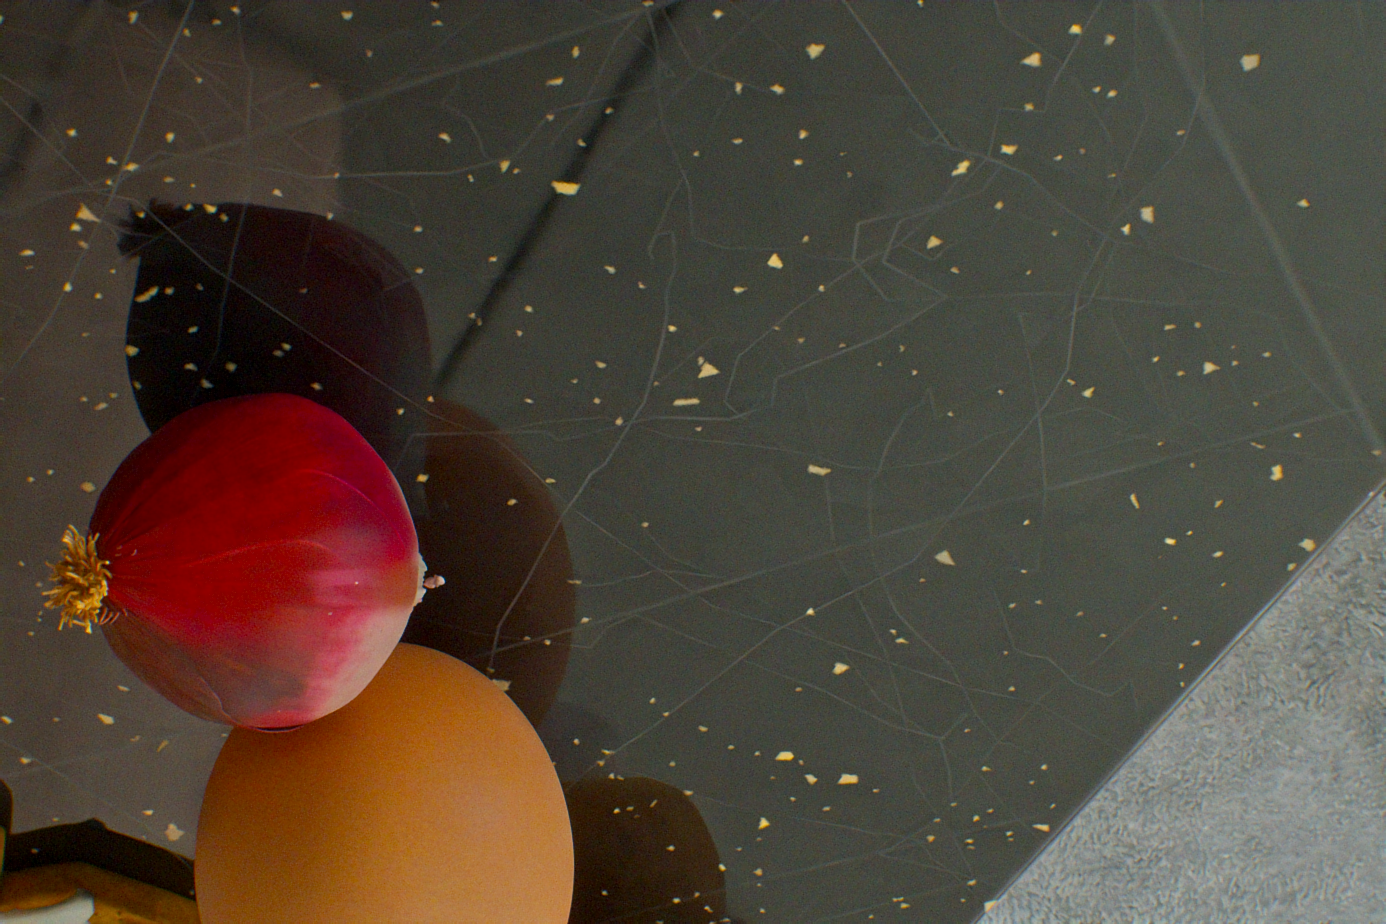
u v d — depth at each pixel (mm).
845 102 285
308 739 305
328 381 307
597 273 298
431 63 280
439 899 305
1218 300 303
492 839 307
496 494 319
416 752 304
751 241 296
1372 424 315
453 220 293
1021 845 361
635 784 352
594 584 328
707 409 311
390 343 304
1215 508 323
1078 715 345
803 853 361
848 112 285
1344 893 1778
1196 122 287
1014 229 296
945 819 358
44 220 292
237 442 289
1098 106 286
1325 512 324
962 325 304
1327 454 318
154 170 288
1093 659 339
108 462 314
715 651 336
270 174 288
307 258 296
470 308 301
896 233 296
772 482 318
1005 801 356
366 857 302
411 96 283
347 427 297
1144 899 1775
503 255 296
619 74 282
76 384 306
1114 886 1768
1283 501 323
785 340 305
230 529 284
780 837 359
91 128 284
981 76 283
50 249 294
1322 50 282
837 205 293
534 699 341
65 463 314
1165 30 280
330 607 288
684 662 337
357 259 296
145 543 284
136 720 341
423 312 301
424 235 294
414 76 281
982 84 284
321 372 306
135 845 356
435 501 319
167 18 276
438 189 290
